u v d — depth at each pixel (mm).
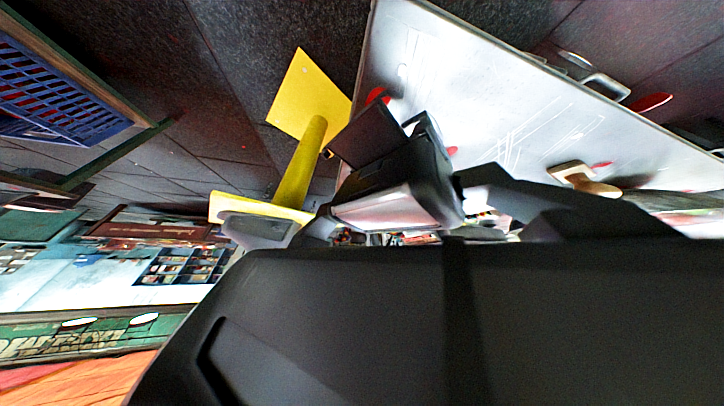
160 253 3793
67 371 1561
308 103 728
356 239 3146
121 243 2285
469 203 60
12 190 479
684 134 763
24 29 429
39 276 3065
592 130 142
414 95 113
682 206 186
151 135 750
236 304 59
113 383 1398
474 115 129
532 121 133
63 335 2198
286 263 60
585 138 151
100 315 2424
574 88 107
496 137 152
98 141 619
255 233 353
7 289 2770
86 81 552
